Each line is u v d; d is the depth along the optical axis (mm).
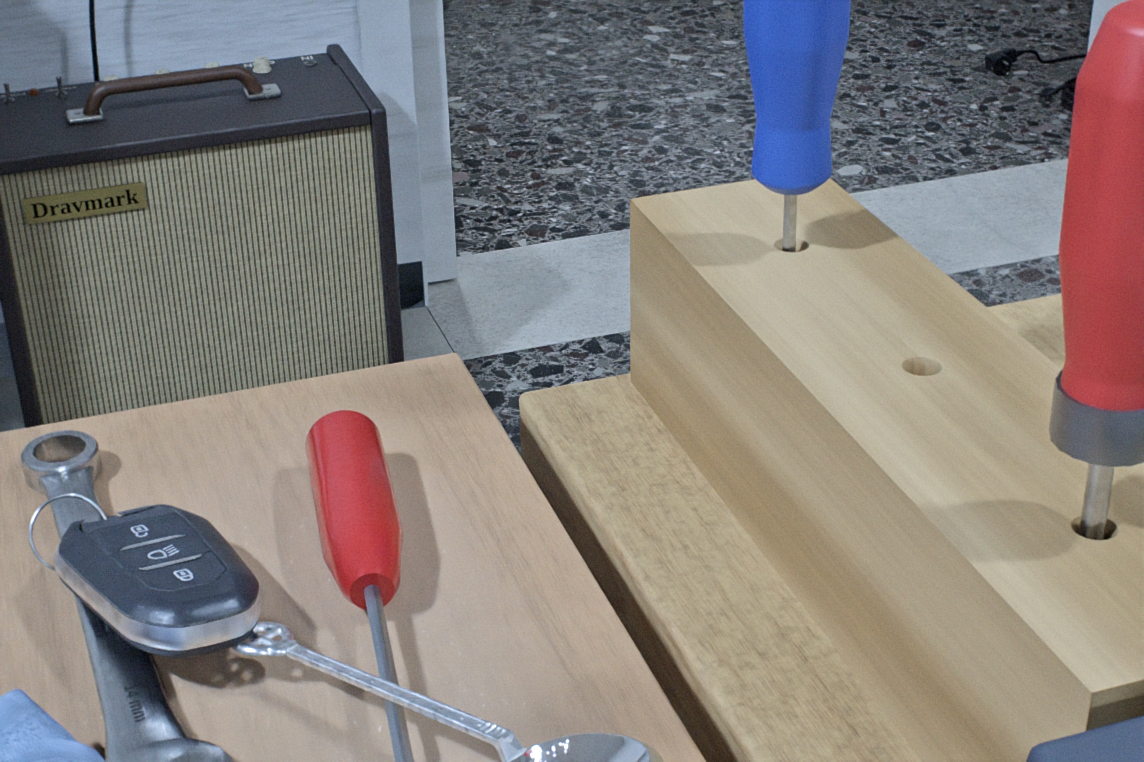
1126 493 441
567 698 454
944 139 2848
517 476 546
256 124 1857
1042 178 2700
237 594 454
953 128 2888
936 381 491
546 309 2352
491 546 514
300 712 451
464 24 3394
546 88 3083
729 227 582
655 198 603
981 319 523
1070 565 415
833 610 499
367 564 475
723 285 545
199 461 557
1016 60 3115
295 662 469
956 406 479
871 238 572
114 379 1943
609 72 3148
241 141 1858
